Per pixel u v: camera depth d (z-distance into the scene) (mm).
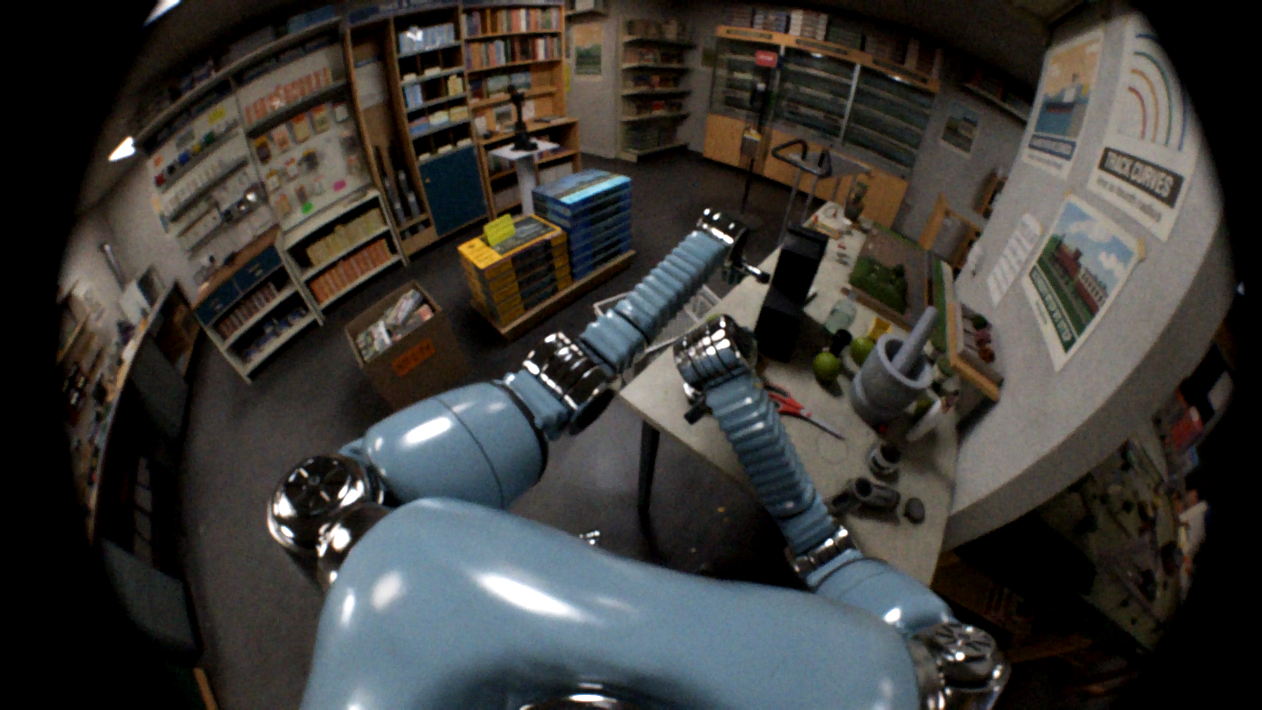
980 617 716
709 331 341
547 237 1666
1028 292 479
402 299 1371
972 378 522
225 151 733
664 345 1535
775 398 664
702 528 1195
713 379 344
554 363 338
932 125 2365
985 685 51
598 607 98
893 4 1332
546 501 1236
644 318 410
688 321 1997
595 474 1335
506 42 1982
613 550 1122
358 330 1312
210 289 884
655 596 109
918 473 539
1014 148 1751
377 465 173
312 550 104
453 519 125
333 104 1291
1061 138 316
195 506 599
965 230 2715
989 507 384
